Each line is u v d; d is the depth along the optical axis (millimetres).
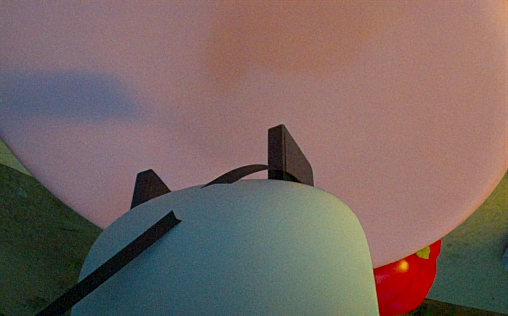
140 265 120
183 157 209
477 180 197
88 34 187
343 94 185
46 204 1789
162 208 133
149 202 138
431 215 208
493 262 403
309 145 198
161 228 126
